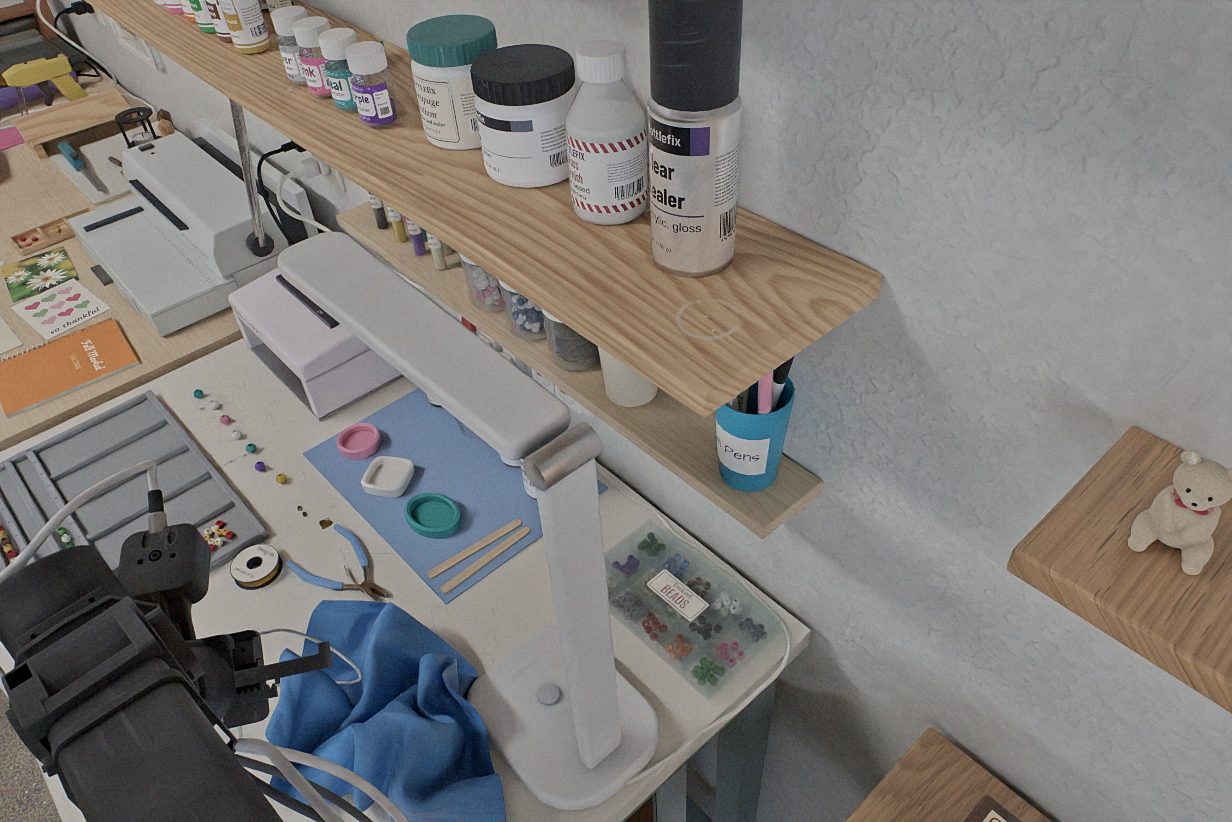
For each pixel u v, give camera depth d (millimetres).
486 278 929
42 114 1738
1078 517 450
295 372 1066
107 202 1544
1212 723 559
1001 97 466
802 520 793
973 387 574
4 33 1991
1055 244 483
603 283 589
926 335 582
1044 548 437
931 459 634
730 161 542
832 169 574
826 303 561
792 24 543
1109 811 672
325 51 772
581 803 717
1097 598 415
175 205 1292
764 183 627
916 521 678
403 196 690
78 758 355
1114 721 623
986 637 682
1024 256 501
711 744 1221
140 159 1391
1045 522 449
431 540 947
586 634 611
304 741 777
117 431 1097
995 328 539
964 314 551
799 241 615
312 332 1080
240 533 965
